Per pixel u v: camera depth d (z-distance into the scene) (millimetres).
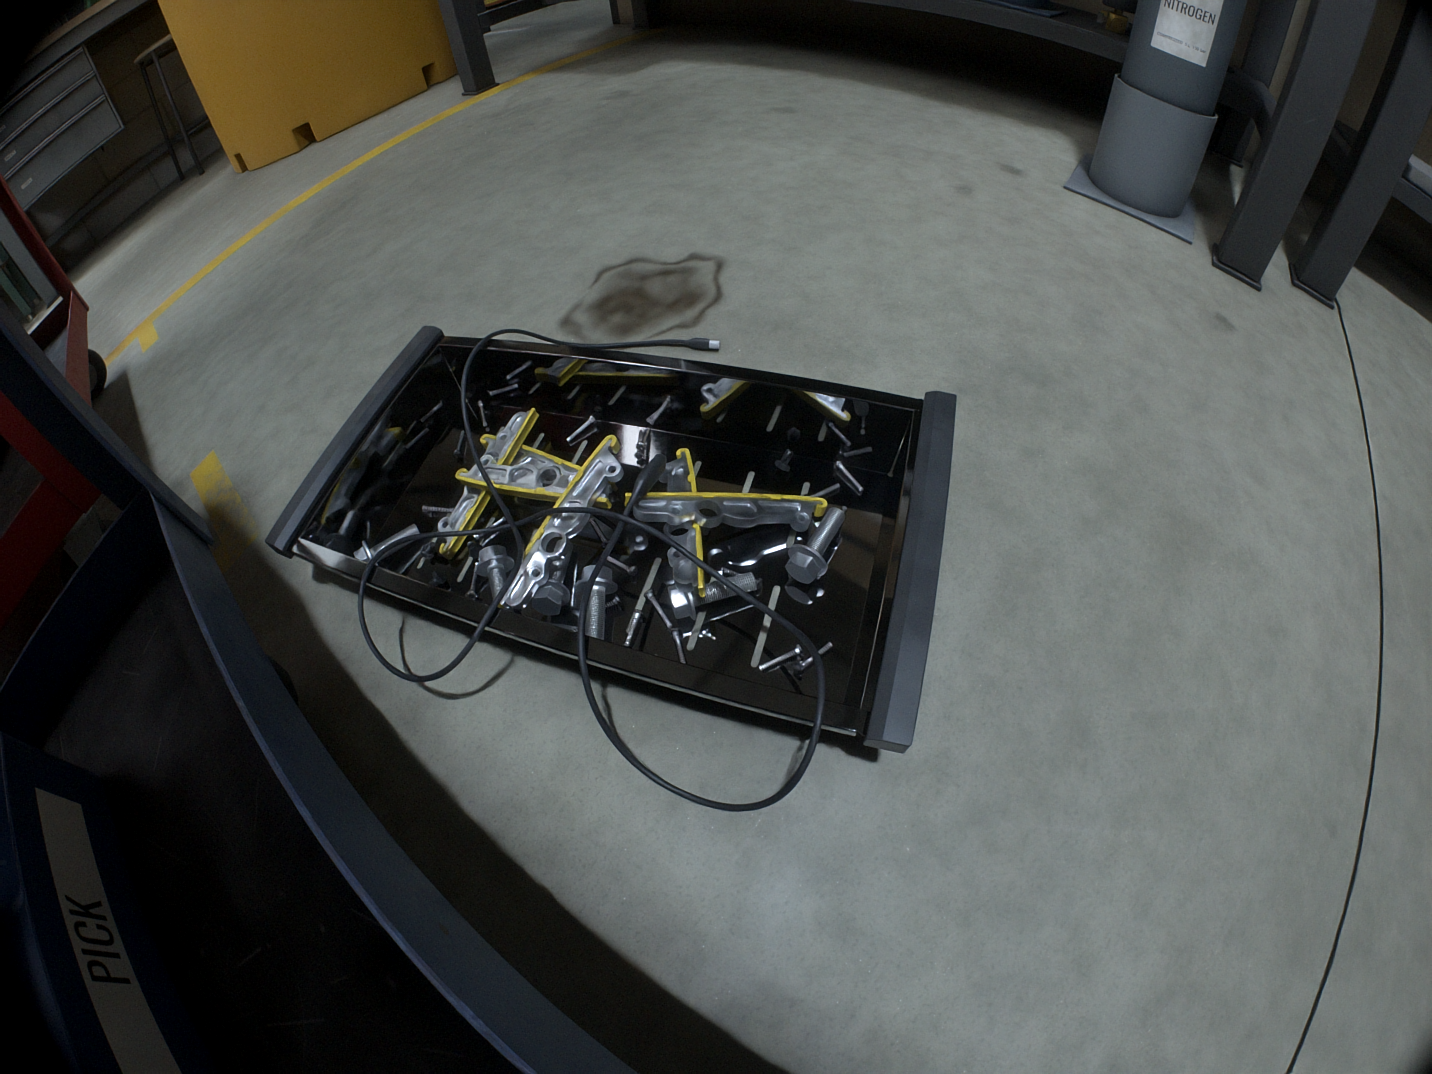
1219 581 348
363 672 350
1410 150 320
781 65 1026
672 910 272
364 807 180
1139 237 605
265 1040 126
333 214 804
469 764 317
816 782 305
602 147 790
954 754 307
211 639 172
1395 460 399
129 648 217
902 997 240
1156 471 403
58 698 195
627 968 255
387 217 746
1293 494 384
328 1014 136
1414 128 298
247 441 491
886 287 535
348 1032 134
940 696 326
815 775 307
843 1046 228
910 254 568
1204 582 349
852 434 394
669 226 621
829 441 405
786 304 525
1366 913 204
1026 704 319
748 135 775
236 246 830
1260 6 551
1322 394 451
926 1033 227
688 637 354
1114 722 306
